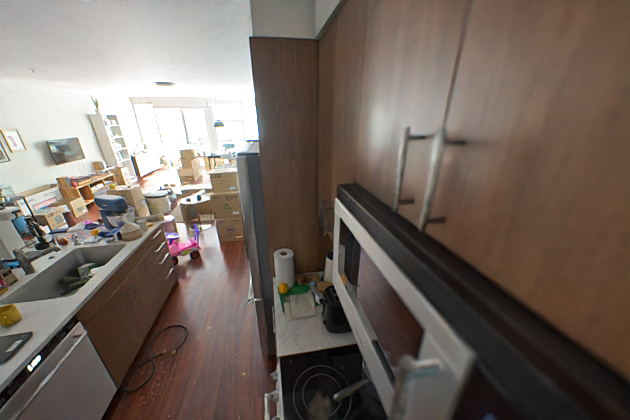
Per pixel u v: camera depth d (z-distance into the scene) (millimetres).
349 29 745
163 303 2493
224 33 1986
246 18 1684
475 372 279
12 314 1257
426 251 402
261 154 1291
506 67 280
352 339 1171
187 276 3084
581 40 213
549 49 237
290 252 1488
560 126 234
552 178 244
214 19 1697
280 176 1359
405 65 474
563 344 238
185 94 7518
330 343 1151
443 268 357
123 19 1685
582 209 222
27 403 1056
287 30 1092
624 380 206
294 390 952
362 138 713
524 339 244
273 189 1382
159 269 2466
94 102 6283
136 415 1653
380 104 587
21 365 1070
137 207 3538
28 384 1120
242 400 1736
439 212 412
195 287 2885
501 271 307
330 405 902
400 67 491
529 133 262
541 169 253
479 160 326
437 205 415
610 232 205
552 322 254
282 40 1104
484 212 325
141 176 8253
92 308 1541
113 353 1698
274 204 1420
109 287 1712
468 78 333
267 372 1924
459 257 384
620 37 190
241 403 1718
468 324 285
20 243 1872
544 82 244
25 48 2375
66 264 1914
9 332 1223
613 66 195
